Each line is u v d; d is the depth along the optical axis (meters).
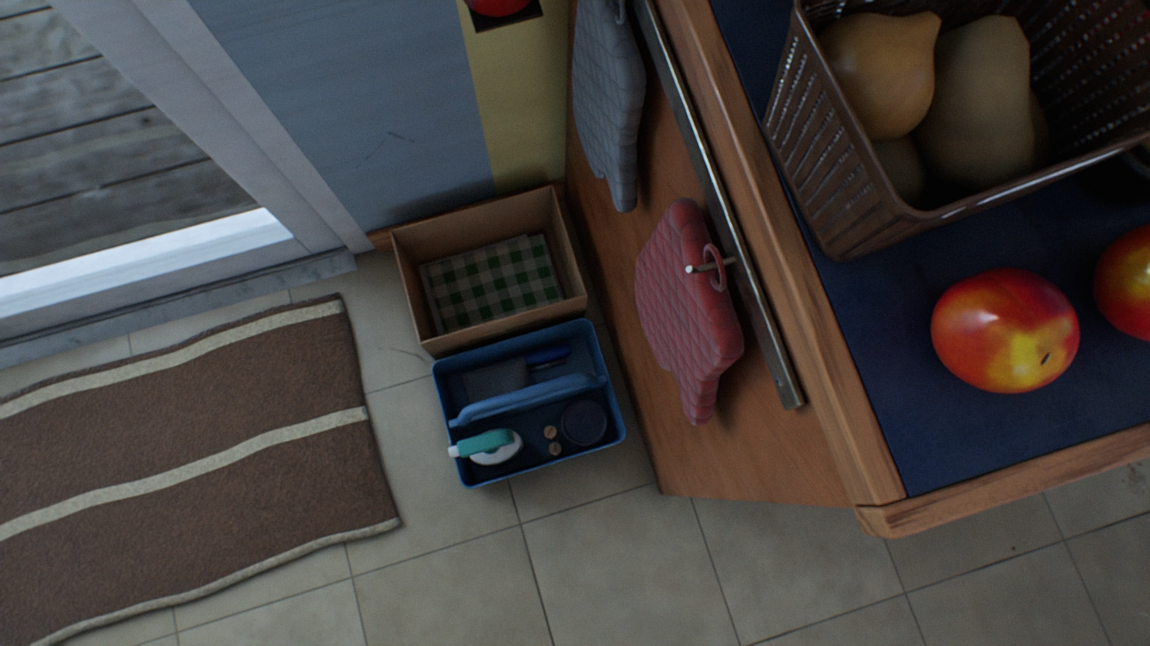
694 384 0.634
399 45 0.839
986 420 0.413
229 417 1.310
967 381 0.389
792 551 1.269
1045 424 0.413
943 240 0.439
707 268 0.503
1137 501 1.294
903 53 0.351
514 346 1.291
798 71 0.371
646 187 0.735
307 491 1.279
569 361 1.342
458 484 1.291
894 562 1.266
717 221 0.520
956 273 0.434
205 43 0.745
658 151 0.652
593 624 1.238
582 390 1.258
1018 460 0.408
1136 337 0.402
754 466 0.639
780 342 0.477
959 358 0.379
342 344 1.340
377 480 1.282
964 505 0.402
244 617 1.236
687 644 1.231
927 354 0.422
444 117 1.016
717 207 0.512
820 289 0.432
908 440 0.410
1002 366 0.365
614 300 1.167
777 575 1.259
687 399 0.680
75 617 1.224
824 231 0.417
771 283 0.463
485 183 1.261
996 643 1.236
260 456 1.294
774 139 0.438
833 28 0.370
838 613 1.245
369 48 0.828
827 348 0.423
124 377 1.322
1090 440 0.412
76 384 1.318
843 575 1.260
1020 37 0.360
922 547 1.272
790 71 0.378
